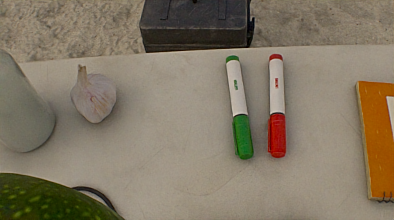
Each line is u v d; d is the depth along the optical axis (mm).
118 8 1606
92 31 1542
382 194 344
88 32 1541
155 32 1040
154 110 428
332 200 357
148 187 379
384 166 359
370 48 456
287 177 374
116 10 1600
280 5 1545
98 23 1565
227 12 1038
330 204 355
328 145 389
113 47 1482
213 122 414
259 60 457
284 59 455
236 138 388
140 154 400
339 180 367
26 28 1593
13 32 1588
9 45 1545
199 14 1041
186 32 1031
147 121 421
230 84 424
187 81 447
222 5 1051
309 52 458
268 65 452
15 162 404
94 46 1494
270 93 416
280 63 433
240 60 459
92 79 404
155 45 1088
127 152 402
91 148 408
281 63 434
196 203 366
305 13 1511
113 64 470
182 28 1020
